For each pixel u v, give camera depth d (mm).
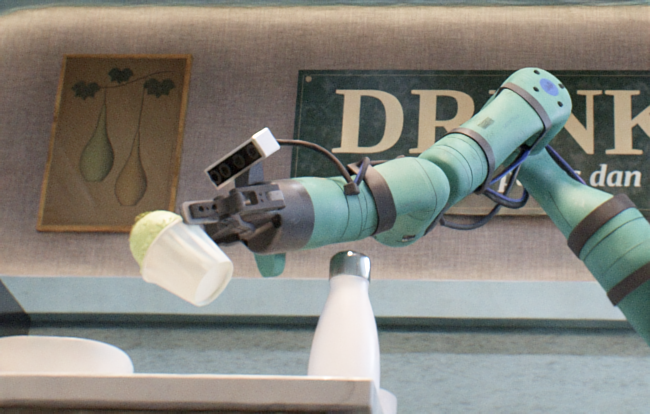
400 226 1938
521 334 4446
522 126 2125
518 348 4429
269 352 4472
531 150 2210
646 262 2101
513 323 4438
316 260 4580
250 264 4588
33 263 4635
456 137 2055
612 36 4836
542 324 4435
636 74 4745
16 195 4735
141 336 4519
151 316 4500
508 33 4864
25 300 4526
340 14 4934
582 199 2154
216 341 4497
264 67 4869
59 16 4999
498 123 2103
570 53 4820
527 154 2176
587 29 4852
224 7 4973
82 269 4617
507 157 2204
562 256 4535
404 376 4415
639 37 4828
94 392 1311
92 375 1318
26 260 4641
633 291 2102
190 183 4714
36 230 4681
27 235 4676
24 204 4721
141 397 1307
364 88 4785
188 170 4733
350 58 4863
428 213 1929
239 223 1745
